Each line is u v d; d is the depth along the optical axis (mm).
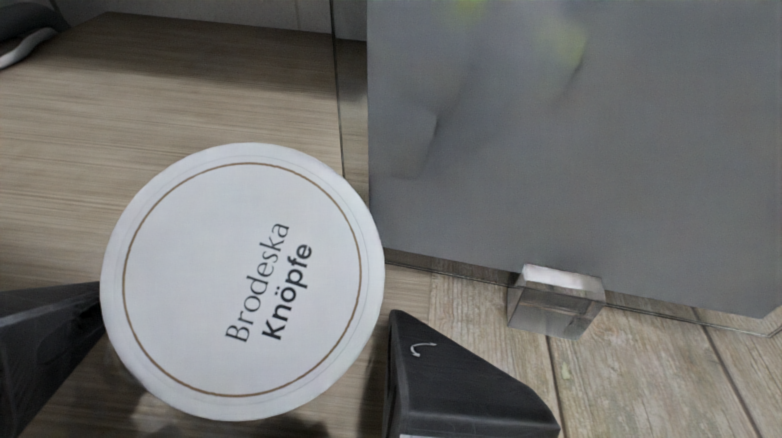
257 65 322
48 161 217
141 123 250
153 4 383
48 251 173
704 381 148
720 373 151
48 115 250
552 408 137
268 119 263
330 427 129
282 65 325
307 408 133
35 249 174
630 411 138
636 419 136
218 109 268
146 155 227
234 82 298
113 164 219
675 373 150
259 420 129
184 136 243
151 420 127
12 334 73
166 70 305
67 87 276
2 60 285
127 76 294
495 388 72
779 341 163
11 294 86
